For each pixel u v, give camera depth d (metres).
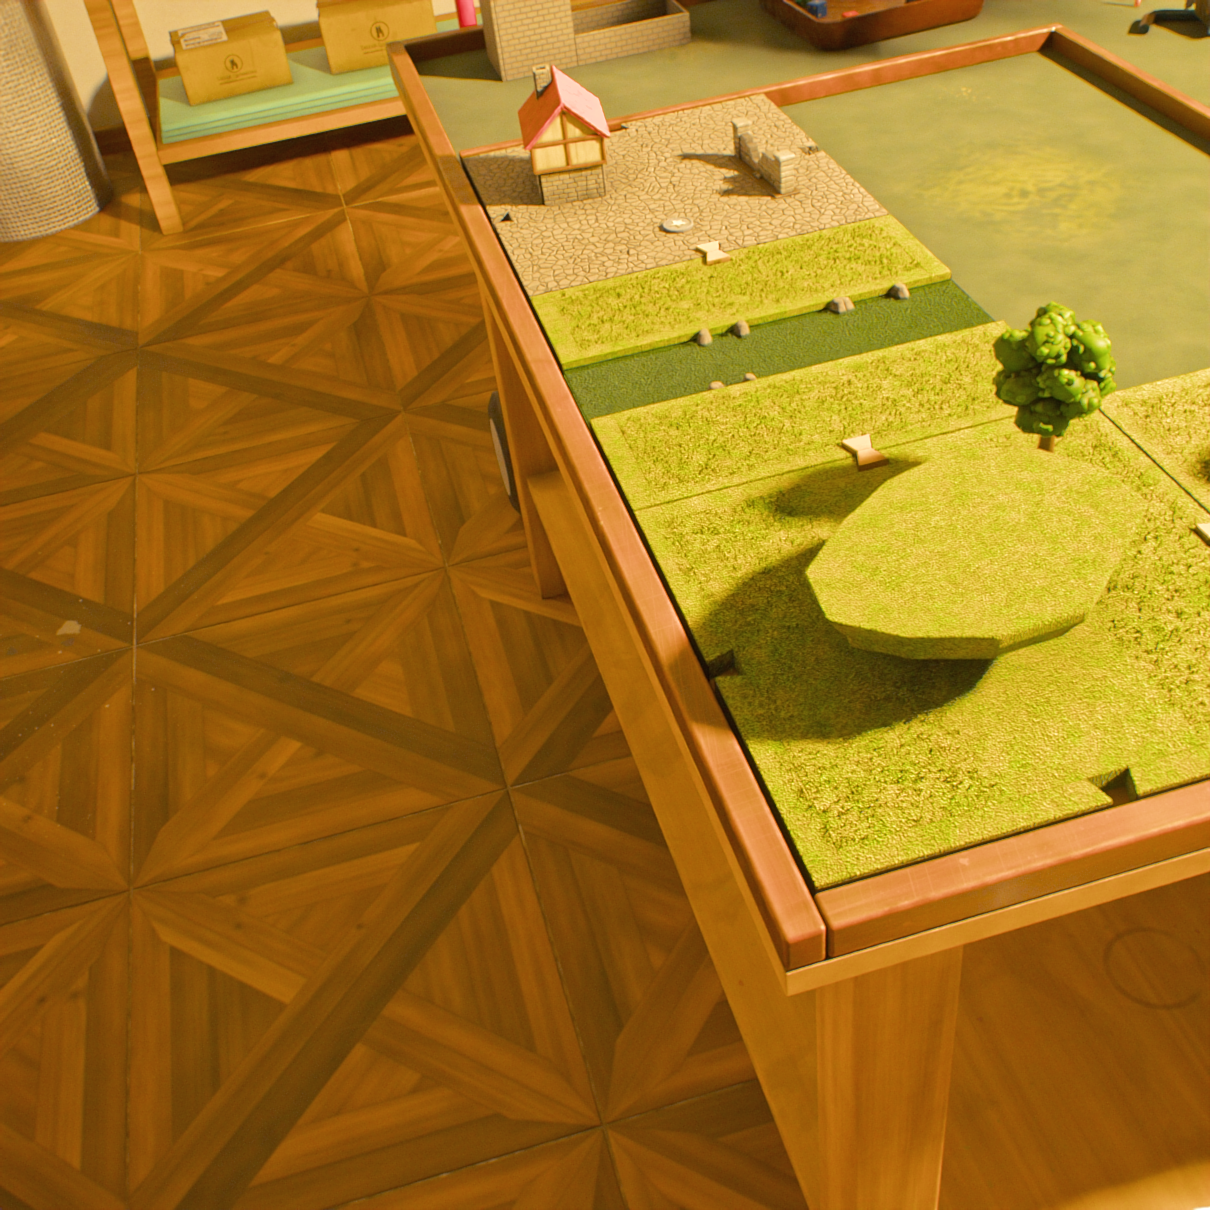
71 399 2.614
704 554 0.784
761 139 1.226
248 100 3.082
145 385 2.622
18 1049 1.507
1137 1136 1.065
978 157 1.191
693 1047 1.412
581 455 0.872
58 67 3.138
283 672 1.937
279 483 2.307
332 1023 1.485
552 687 1.848
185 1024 1.506
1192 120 1.173
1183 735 0.639
